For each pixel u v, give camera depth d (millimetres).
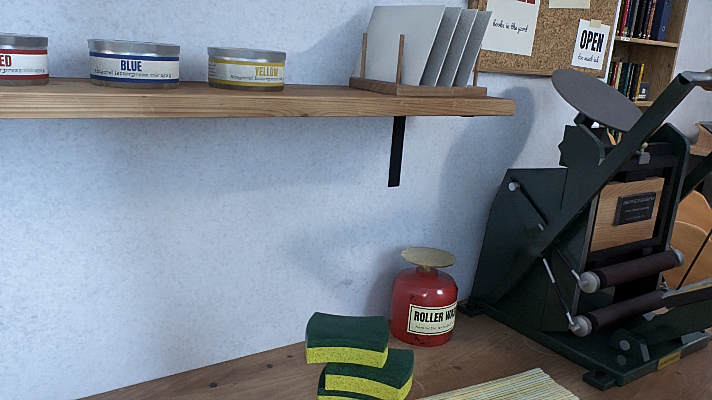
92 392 754
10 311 673
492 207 1031
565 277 920
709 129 3922
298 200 860
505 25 988
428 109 734
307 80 818
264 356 874
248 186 807
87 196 690
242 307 851
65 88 531
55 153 658
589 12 1108
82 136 670
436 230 1043
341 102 657
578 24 1099
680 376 907
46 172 658
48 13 620
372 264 976
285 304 894
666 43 3120
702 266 1982
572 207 862
